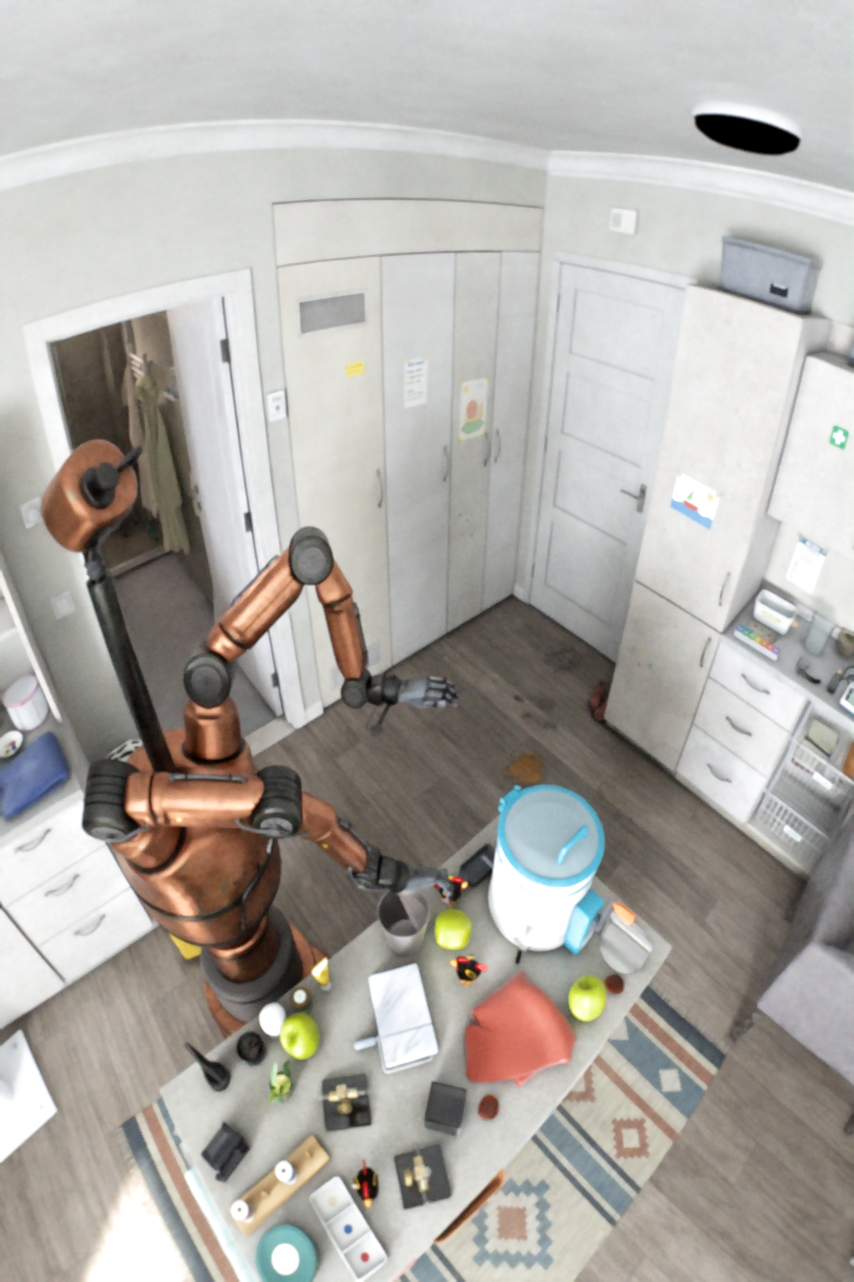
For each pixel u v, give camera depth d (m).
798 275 1.669
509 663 3.626
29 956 1.707
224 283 1.857
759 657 2.268
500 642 3.778
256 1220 0.867
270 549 2.543
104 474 0.719
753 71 0.736
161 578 4.266
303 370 2.279
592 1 0.606
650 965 1.318
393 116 1.719
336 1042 1.173
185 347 2.389
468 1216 1.050
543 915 1.262
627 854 2.621
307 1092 1.085
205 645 1.160
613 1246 1.441
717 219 2.116
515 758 3.057
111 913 1.941
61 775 1.618
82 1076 1.722
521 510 3.820
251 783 0.959
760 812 2.627
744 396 1.924
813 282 1.742
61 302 1.489
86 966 1.936
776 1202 1.465
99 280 1.548
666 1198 1.542
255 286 1.960
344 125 1.800
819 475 1.914
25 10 0.391
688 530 2.342
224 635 1.128
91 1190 1.425
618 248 2.555
